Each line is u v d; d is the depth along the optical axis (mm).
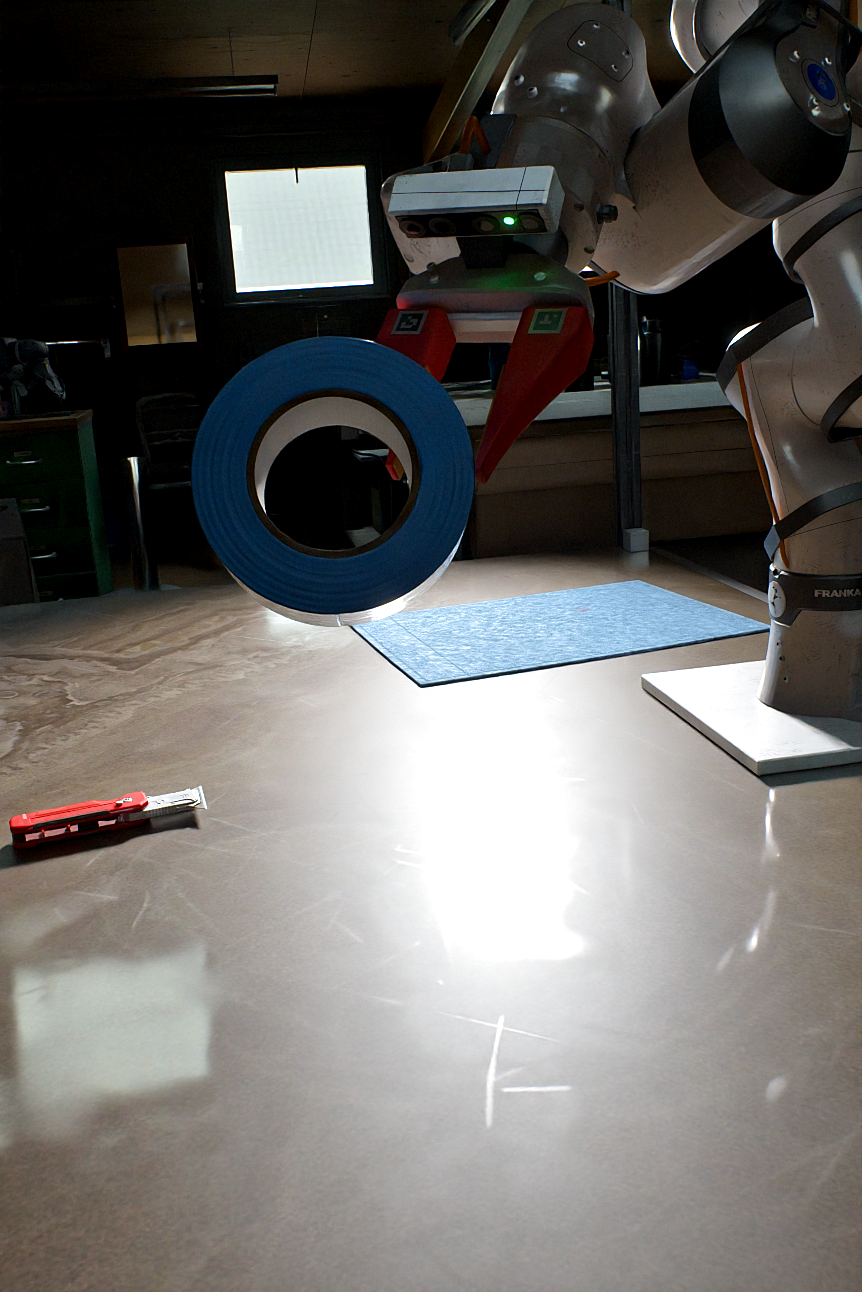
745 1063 678
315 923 874
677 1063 682
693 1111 640
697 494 2631
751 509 2665
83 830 1054
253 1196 599
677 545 3161
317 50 6167
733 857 934
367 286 7262
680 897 876
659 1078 670
